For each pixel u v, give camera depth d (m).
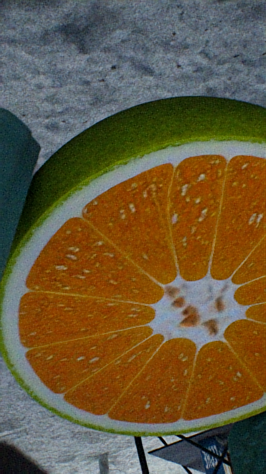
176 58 1.452
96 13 1.319
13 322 0.144
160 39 1.402
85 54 1.395
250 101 1.602
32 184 0.138
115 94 1.500
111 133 0.132
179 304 0.149
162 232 0.137
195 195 0.133
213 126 0.128
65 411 0.162
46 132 1.549
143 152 0.126
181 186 0.132
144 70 1.461
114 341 0.151
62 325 0.147
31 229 0.132
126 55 1.419
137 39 1.391
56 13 1.300
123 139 0.129
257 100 1.603
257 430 0.172
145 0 1.317
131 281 0.143
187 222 0.136
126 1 1.310
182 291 0.146
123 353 0.154
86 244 0.136
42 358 0.151
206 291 0.147
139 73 1.465
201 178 0.131
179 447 2.470
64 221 0.132
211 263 0.143
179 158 0.128
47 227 0.132
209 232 0.139
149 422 0.169
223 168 0.131
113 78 1.462
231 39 1.439
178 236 0.138
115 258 0.139
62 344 0.150
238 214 0.137
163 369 0.159
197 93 1.547
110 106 1.526
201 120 0.129
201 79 1.515
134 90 1.502
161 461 3.658
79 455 3.316
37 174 0.139
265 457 0.163
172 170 0.129
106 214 0.133
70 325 0.147
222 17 1.387
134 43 1.397
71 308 0.144
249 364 0.162
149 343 0.153
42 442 3.077
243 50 1.470
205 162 0.129
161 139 0.126
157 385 0.161
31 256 0.135
